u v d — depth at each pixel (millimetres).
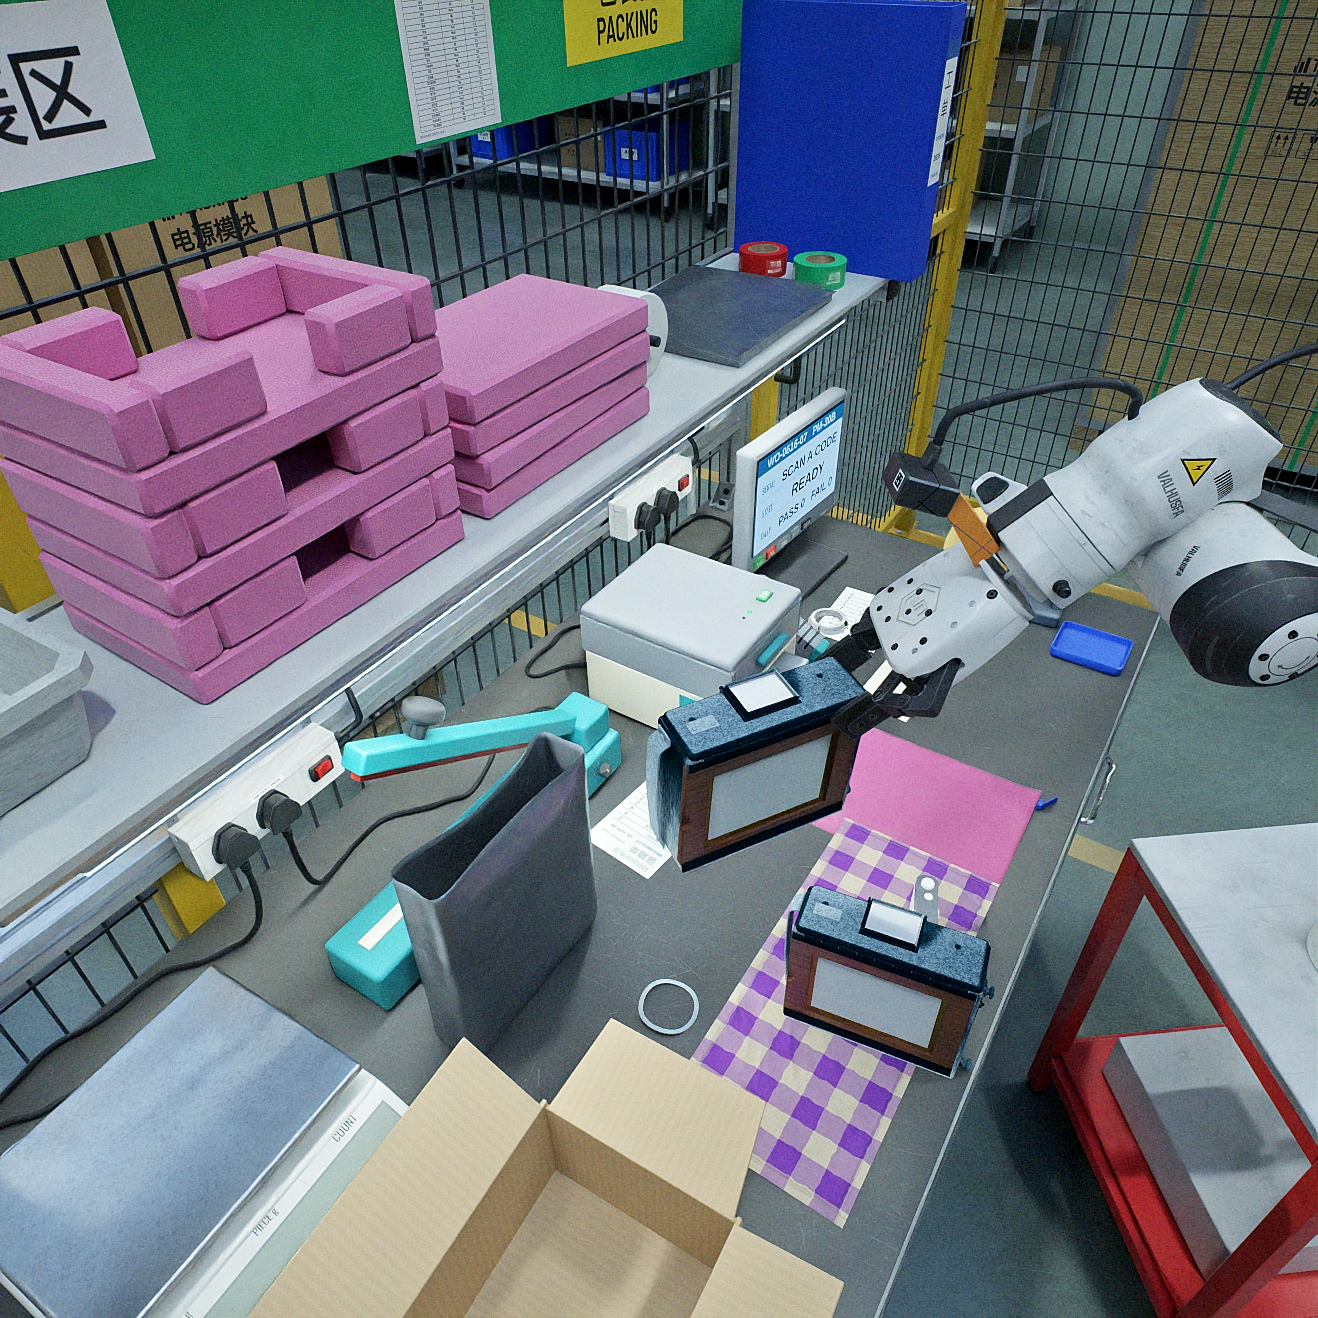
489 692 1370
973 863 1117
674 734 749
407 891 791
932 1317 1453
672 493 1427
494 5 943
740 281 1292
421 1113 737
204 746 630
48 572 691
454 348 847
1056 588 690
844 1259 801
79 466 585
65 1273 708
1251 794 2261
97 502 595
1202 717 2469
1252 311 3083
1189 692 2545
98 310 653
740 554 1451
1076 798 1194
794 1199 837
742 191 1390
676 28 1191
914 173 1249
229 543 629
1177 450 644
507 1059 941
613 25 1094
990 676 1379
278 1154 770
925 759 1250
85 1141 781
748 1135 744
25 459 621
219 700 665
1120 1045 1526
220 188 773
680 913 1070
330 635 721
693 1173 736
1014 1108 1695
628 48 1128
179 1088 814
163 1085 816
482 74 958
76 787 603
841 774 845
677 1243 798
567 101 1072
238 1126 788
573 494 883
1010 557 709
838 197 1319
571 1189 839
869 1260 800
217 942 1052
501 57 972
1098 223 5562
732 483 1756
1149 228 3116
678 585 1277
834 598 1535
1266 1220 1109
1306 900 1241
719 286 1278
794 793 837
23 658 620
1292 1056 1079
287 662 697
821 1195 839
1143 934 1968
